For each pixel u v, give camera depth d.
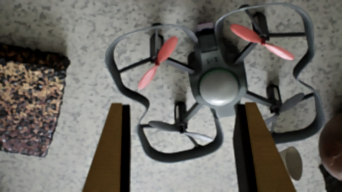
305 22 0.461
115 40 0.462
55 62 0.501
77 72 0.523
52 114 0.530
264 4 0.444
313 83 0.540
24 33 0.494
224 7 0.483
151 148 0.552
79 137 0.578
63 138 0.578
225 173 0.620
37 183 0.621
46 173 0.611
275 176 0.155
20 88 0.510
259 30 0.468
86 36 0.498
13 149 0.558
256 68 0.526
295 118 0.569
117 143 0.160
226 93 0.489
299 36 0.473
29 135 0.546
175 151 0.595
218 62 0.489
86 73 0.524
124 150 0.160
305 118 0.570
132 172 0.614
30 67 0.495
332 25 0.498
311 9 0.487
